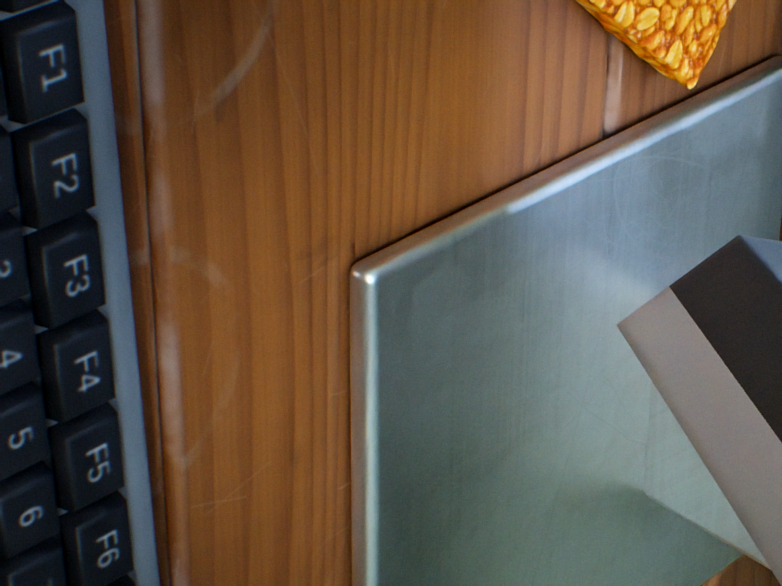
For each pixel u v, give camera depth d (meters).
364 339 0.629
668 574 0.813
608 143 0.692
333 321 0.628
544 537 0.738
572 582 0.762
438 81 0.625
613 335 0.725
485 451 0.692
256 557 0.640
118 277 0.528
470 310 0.659
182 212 0.565
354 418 0.645
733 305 0.101
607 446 0.748
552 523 0.738
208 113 0.560
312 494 0.649
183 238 0.569
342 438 0.651
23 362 0.508
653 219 0.719
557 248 0.683
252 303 0.599
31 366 0.510
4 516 0.522
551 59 0.662
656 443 0.764
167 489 0.604
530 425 0.707
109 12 0.523
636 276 0.723
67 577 0.553
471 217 0.648
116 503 0.549
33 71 0.479
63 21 0.480
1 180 0.484
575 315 0.704
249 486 0.626
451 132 0.638
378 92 0.607
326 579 0.670
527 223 0.666
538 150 0.674
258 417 0.618
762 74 0.743
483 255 0.654
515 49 0.647
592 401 0.730
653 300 0.106
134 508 0.562
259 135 0.577
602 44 0.680
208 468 0.609
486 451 0.693
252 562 0.639
